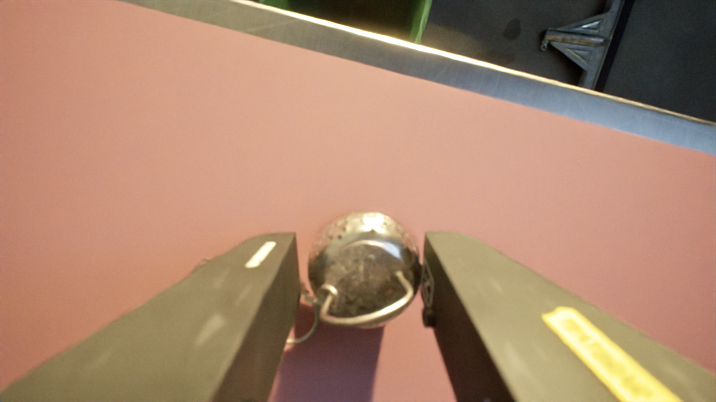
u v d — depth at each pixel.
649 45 0.780
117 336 0.051
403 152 0.110
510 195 0.111
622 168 0.110
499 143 0.109
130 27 0.107
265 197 0.111
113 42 0.107
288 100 0.108
